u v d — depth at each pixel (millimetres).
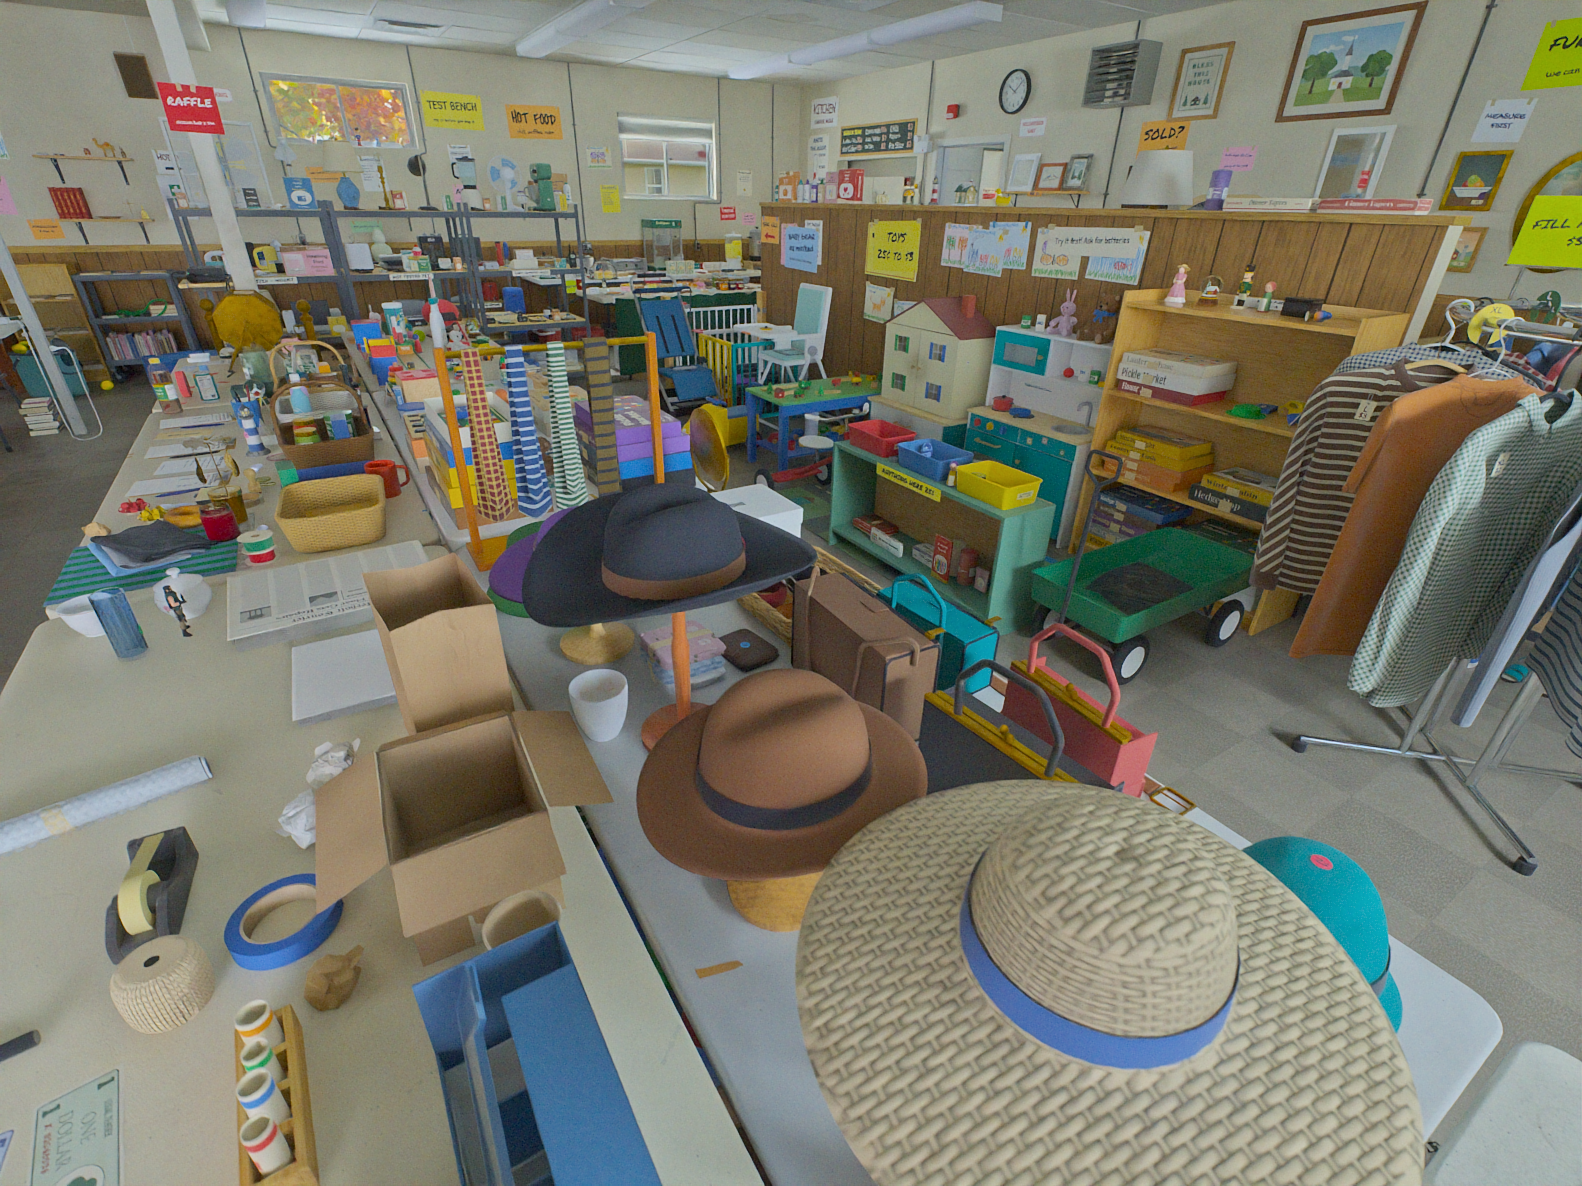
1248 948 550
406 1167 650
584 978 810
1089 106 5634
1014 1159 434
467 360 1541
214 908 881
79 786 1057
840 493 3518
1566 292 3973
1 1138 664
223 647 1385
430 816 967
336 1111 688
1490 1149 676
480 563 1680
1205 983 452
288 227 6982
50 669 1313
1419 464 1743
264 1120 615
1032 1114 449
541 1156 617
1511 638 1537
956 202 4087
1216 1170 425
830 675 1218
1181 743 2324
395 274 5489
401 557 1662
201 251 6725
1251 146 5068
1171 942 448
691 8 5382
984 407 3937
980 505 2707
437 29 6138
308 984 766
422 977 808
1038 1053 473
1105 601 2692
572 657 1352
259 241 6913
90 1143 662
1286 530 2173
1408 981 822
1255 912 586
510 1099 567
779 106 8958
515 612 1500
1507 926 1746
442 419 2027
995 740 906
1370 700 1876
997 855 522
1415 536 1627
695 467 2020
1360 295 2607
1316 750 2304
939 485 2893
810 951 559
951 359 3925
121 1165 647
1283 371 2865
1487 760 2048
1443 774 2215
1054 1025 464
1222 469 3022
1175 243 3105
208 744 1142
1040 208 3598
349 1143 665
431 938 808
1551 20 3794
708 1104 699
